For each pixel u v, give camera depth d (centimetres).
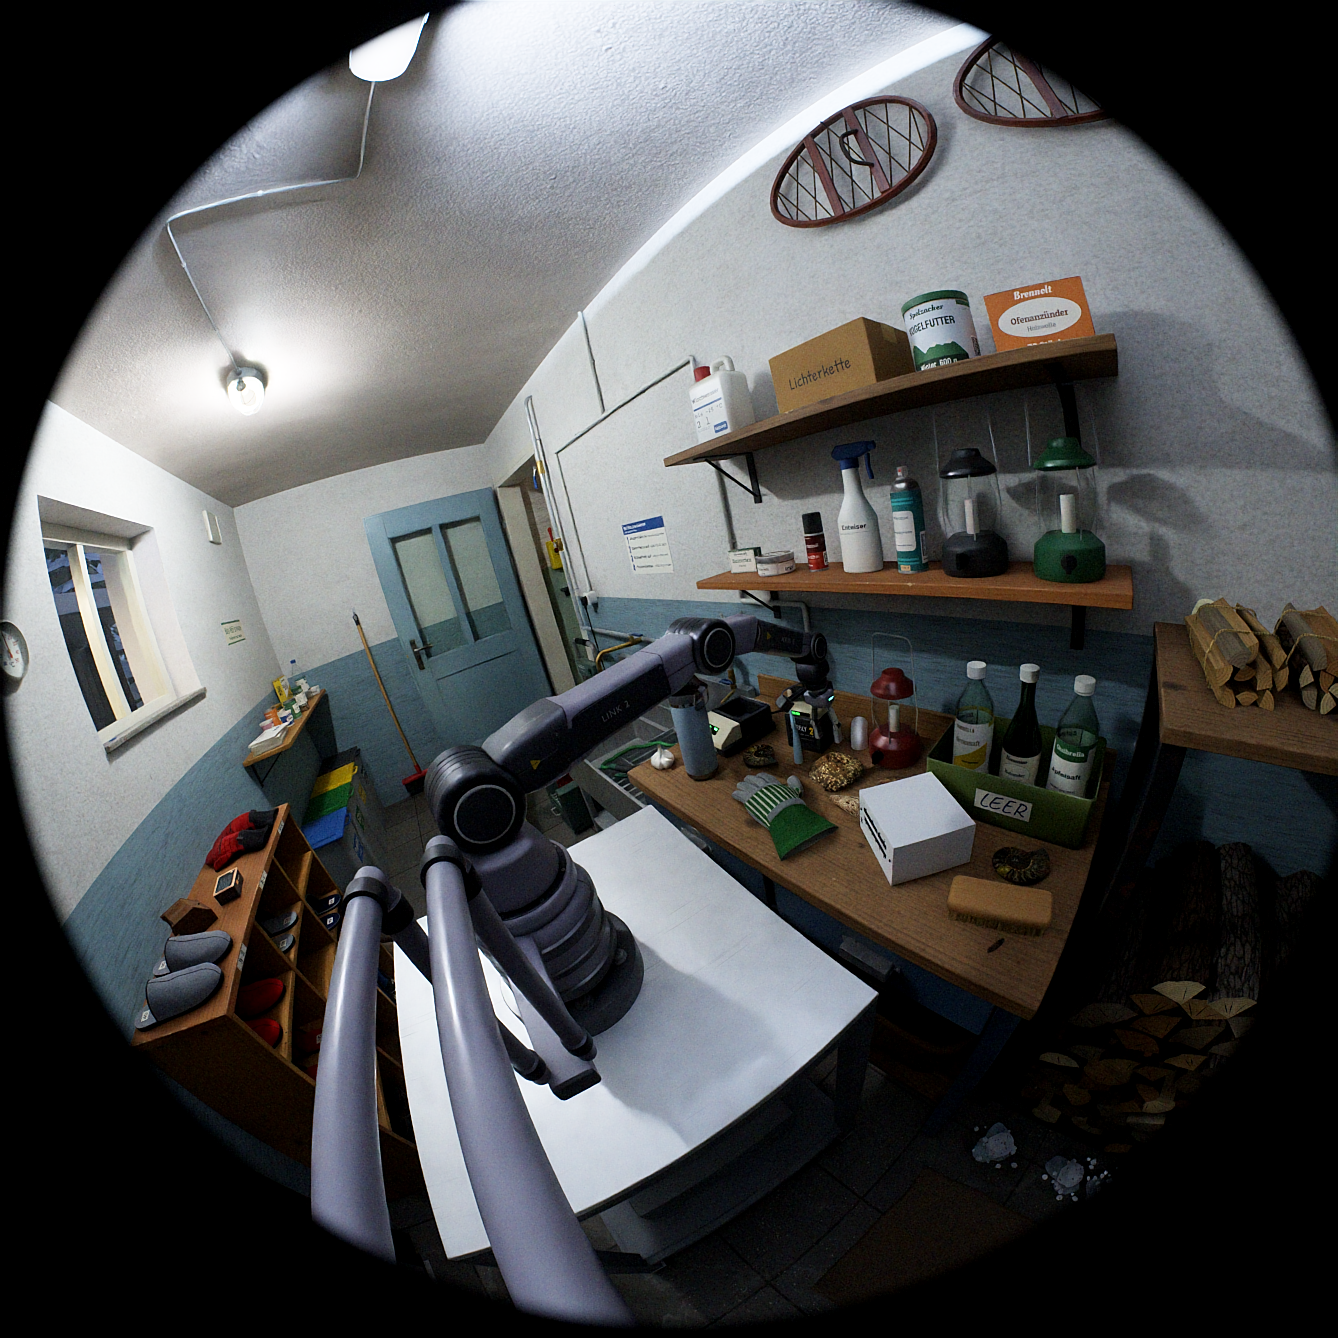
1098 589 44.9
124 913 38.8
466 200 65.3
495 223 77.4
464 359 150.8
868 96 42.6
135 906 43.2
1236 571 36.0
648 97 47.1
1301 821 28.1
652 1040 41.8
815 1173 59.9
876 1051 80.7
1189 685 32.6
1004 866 53.6
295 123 24.2
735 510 120.4
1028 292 39.7
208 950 45.5
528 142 53.3
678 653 55.6
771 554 100.5
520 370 181.2
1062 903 44.5
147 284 32.4
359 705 257.9
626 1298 32.6
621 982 46.7
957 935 47.3
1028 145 31.1
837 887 62.0
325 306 80.3
